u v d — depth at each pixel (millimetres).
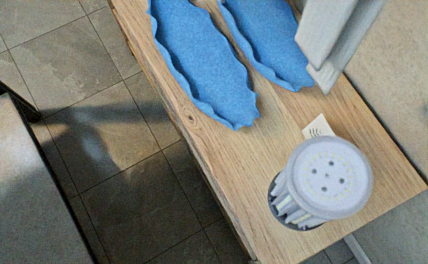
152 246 1287
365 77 723
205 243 1287
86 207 1327
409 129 683
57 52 1489
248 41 773
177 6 792
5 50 1493
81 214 1320
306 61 756
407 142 708
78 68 1470
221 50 768
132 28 786
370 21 365
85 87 1449
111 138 1393
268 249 663
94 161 1370
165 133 1395
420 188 689
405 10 558
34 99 1438
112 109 1423
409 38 577
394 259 1028
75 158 1374
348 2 331
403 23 573
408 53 593
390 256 1042
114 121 1410
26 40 1504
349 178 429
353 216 677
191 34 779
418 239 857
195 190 1336
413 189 688
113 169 1361
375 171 698
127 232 1301
